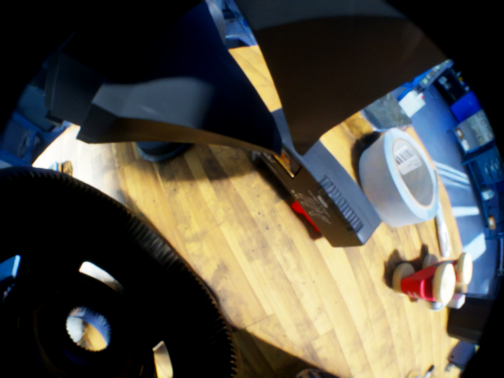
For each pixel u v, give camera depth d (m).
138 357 0.079
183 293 0.122
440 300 0.077
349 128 0.172
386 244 0.148
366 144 0.170
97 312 0.068
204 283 0.133
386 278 0.142
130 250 0.117
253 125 0.055
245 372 0.119
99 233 0.096
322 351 0.126
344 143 0.166
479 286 1.057
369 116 0.179
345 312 0.134
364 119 0.143
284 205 0.148
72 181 0.060
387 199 0.128
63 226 0.069
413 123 1.395
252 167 0.153
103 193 0.087
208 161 0.151
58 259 0.074
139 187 0.144
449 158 1.400
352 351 0.126
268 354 0.124
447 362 0.115
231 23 0.716
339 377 0.118
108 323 0.069
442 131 1.534
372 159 0.136
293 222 0.146
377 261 0.144
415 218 0.113
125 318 0.090
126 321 0.088
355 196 0.089
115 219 0.099
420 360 0.121
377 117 0.181
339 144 0.165
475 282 1.062
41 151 0.983
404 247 0.149
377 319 0.133
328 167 0.091
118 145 0.151
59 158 0.144
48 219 0.055
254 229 0.143
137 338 0.086
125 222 0.106
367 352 0.126
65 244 0.075
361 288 0.139
